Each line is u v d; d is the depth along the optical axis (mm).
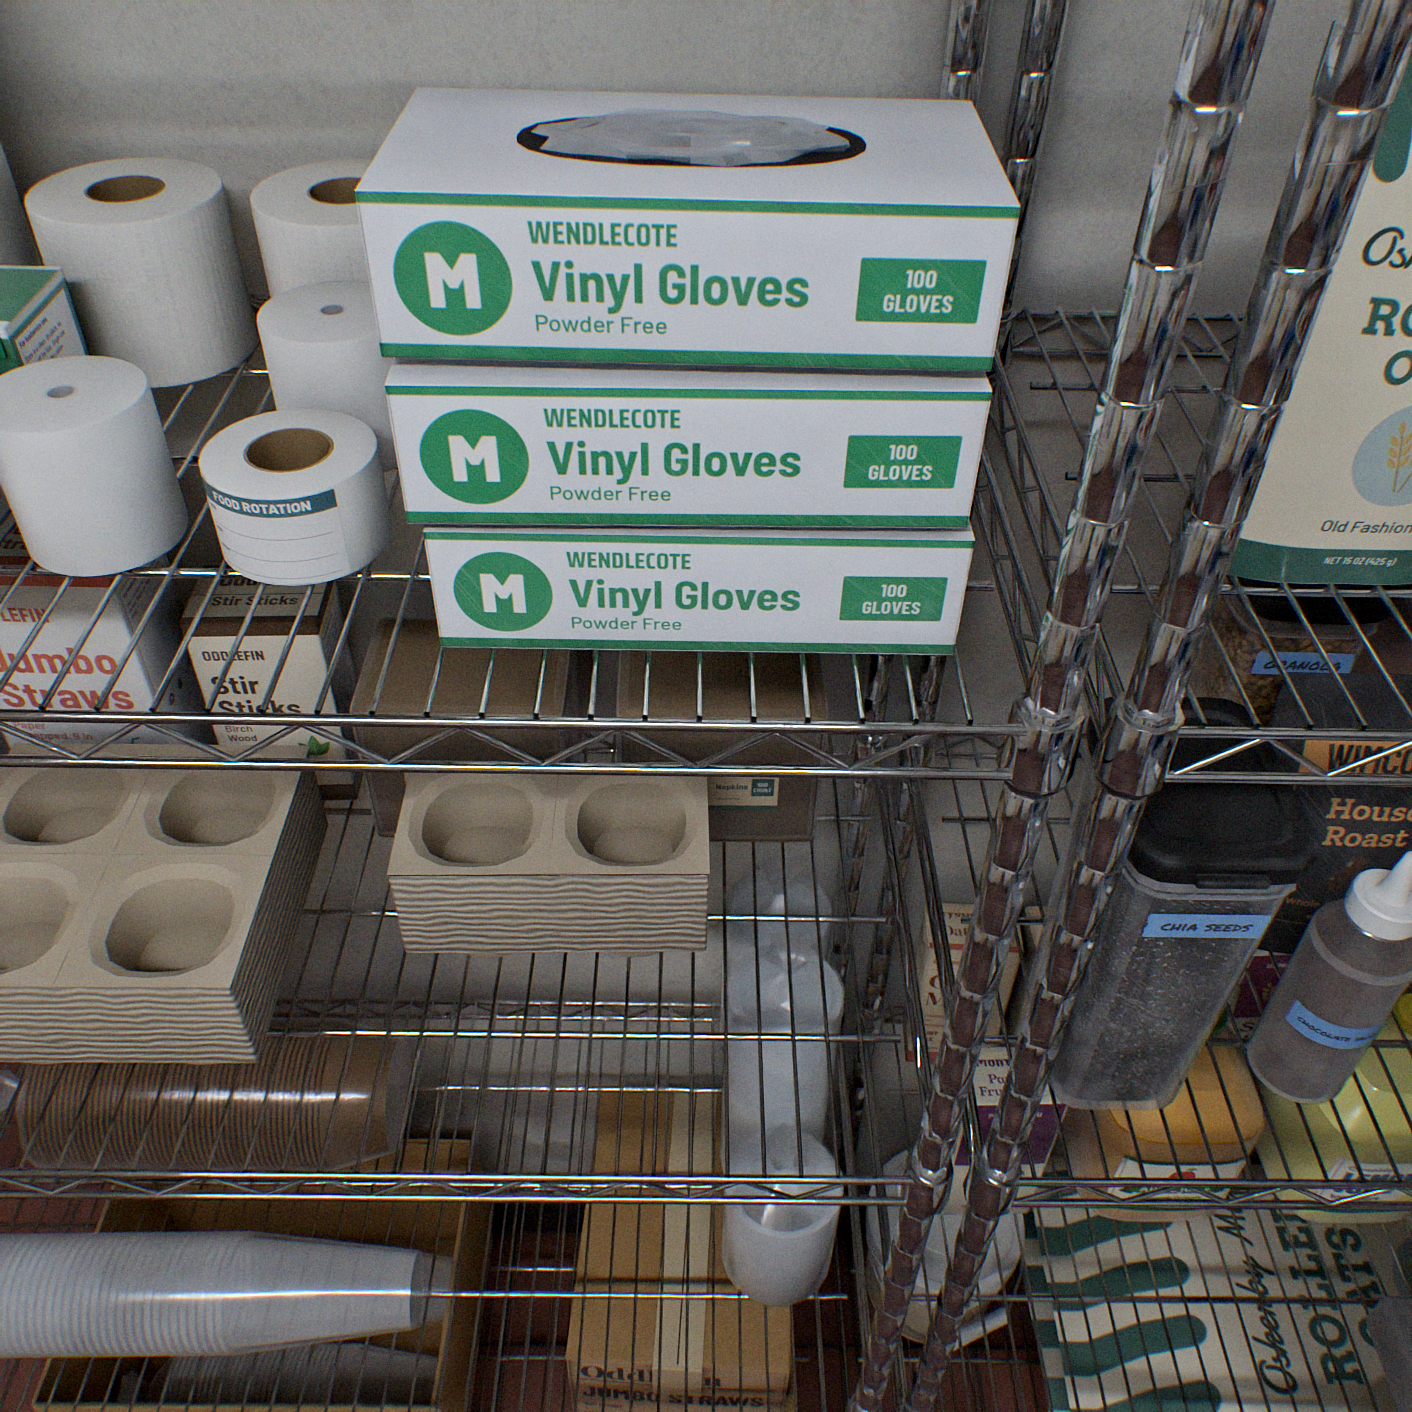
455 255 472
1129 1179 833
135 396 603
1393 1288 1409
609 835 938
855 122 525
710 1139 1411
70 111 822
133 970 833
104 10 783
